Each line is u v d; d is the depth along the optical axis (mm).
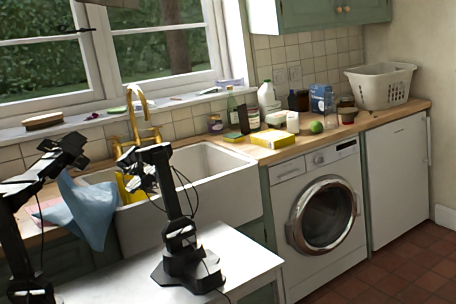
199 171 2461
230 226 2102
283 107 2957
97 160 2209
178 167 2374
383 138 2837
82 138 1538
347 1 2854
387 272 2791
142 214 1802
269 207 2298
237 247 1758
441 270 2794
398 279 2723
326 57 3160
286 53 2915
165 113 2414
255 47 2747
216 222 1948
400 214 3074
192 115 2525
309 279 2581
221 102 2637
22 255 1263
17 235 1250
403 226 3117
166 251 1597
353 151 2685
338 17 2818
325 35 3126
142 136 2345
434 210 3338
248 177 2132
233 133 2463
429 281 2696
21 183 1293
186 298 1480
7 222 1226
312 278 2597
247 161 2189
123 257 1806
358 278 2744
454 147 3084
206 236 1842
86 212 1643
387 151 2883
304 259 2530
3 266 1537
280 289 1668
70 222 1637
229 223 2096
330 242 2615
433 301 2528
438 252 2978
